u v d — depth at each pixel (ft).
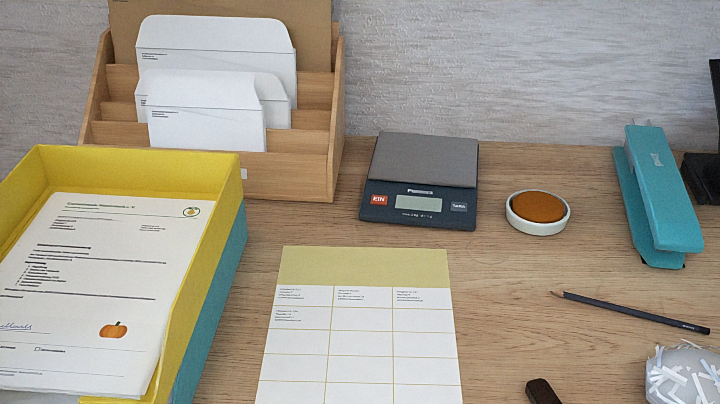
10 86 3.847
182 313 2.194
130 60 3.487
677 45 3.412
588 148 3.661
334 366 2.468
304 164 3.188
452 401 2.348
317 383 2.408
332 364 2.476
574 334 2.599
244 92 3.137
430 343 2.557
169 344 2.085
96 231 2.687
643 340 2.576
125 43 3.449
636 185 3.319
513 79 3.584
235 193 2.796
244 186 3.265
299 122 3.361
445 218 3.089
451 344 2.554
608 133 3.718
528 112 3.685
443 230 3.099
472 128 3.766
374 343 2.556
